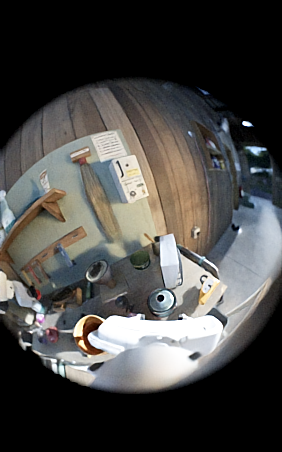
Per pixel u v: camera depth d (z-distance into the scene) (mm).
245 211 1586
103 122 262
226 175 941
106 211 437
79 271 514
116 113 240
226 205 1164
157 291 284
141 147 417
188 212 740
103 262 376
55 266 434
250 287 420
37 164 206
